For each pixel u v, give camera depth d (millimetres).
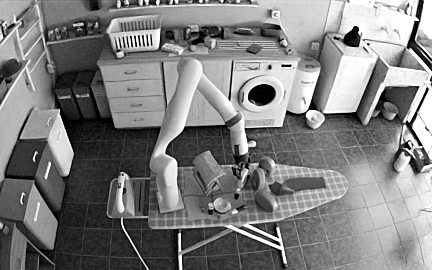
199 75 1099
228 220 1371
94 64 2994
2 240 1225
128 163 2697
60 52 2812
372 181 2623
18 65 1828
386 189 2547
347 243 2152
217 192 1485
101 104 2976
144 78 2514
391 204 2415
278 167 1617
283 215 1396
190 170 1581
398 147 2974
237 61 2490
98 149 2802
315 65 2925
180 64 1090
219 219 1372
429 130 2762
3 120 1856
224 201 1403
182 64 1075
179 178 1539
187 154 2812
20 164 1889
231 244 2163
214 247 2140
